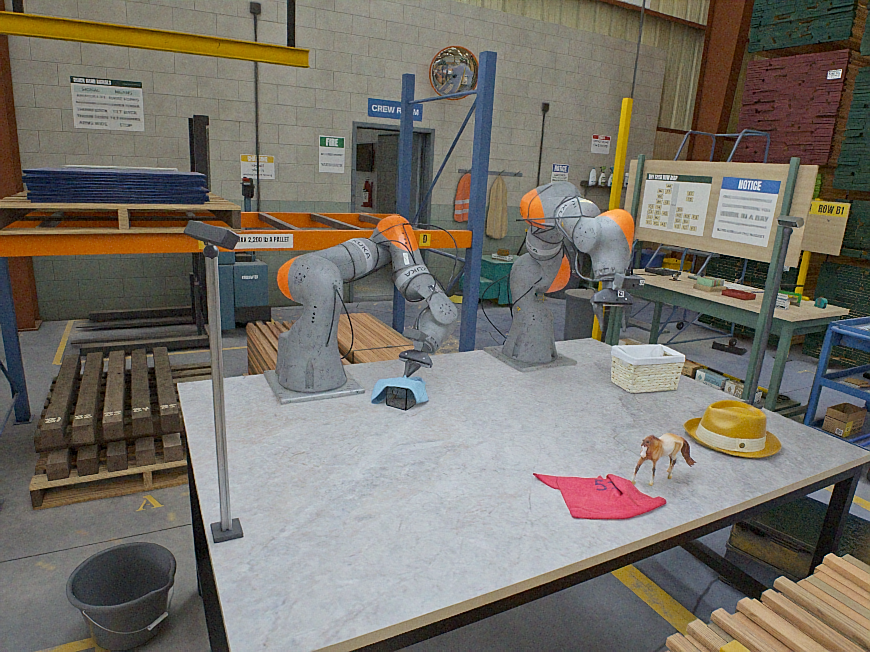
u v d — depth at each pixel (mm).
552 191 1927
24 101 4953
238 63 5691
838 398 4663
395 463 1512
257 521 1230
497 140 7323
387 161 9718
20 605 2034
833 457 1675
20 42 4822
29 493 2721
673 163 4184
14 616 1981
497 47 6971
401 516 1282
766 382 4963
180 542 2457
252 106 5864
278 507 1286
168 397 2999
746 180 3683
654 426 1832
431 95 6743
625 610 2214
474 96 7006
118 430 2705
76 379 3277
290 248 2891
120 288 5741
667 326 6730
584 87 7731
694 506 1383
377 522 1254
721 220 3872
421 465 1510
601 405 1980
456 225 7378
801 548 2127
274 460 1489
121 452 2757
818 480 1586
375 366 2238
